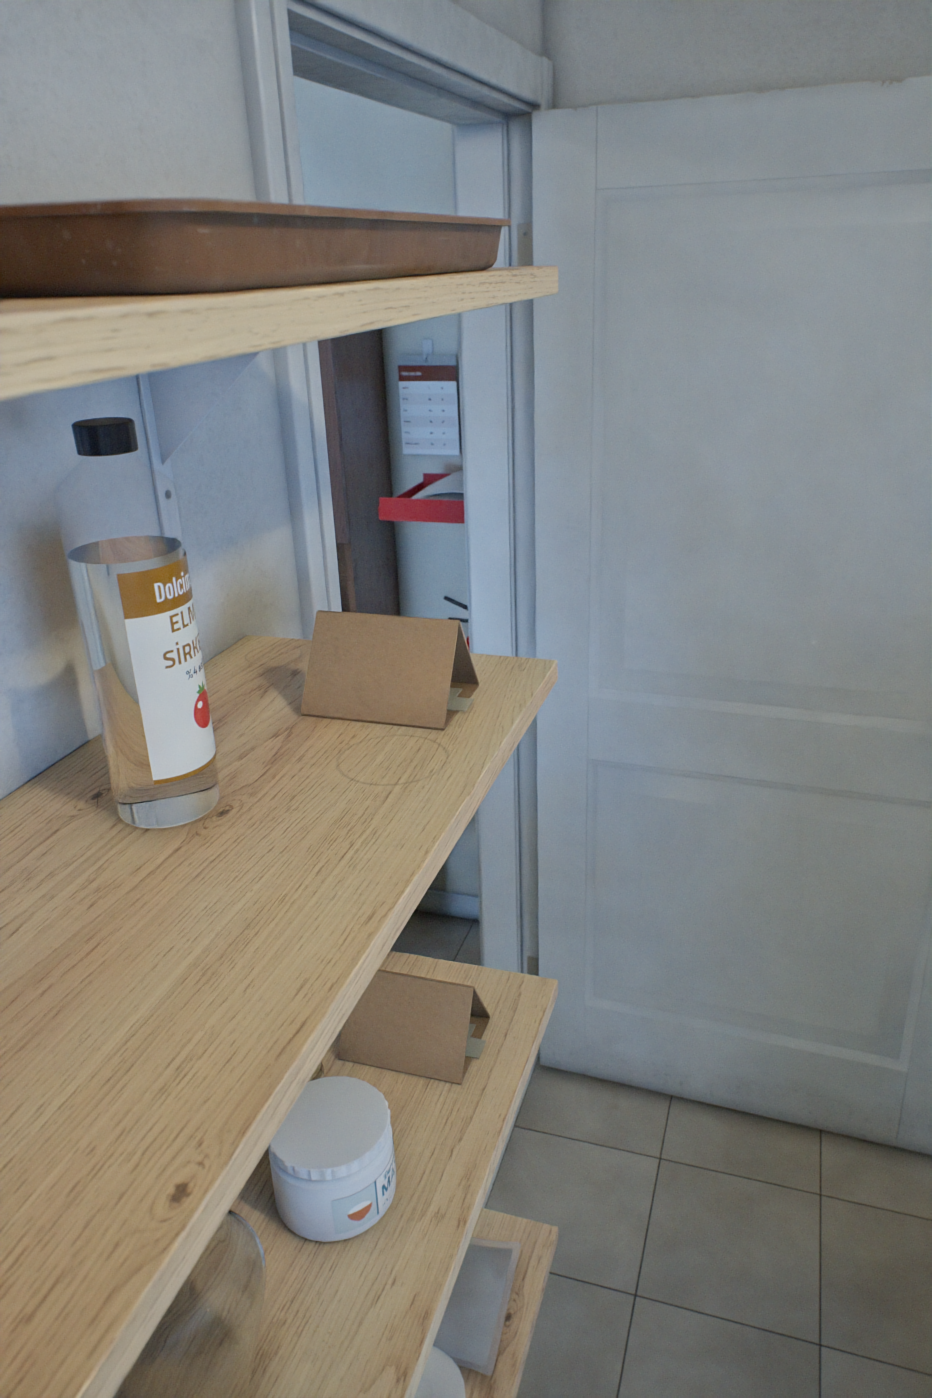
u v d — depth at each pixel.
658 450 1.854
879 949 2.095
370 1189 0.773
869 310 1.658
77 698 0.770
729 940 2.206
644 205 1.713
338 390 2.284
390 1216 0.799
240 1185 0.424
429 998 0.939
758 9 1.677
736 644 1.946
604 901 2.282
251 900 0.582
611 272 1.770
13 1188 0.407
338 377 2.278
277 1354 0.703
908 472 1.731
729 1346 1.880
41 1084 0.457
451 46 1.331
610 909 2.283
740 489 1.833
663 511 1.894
